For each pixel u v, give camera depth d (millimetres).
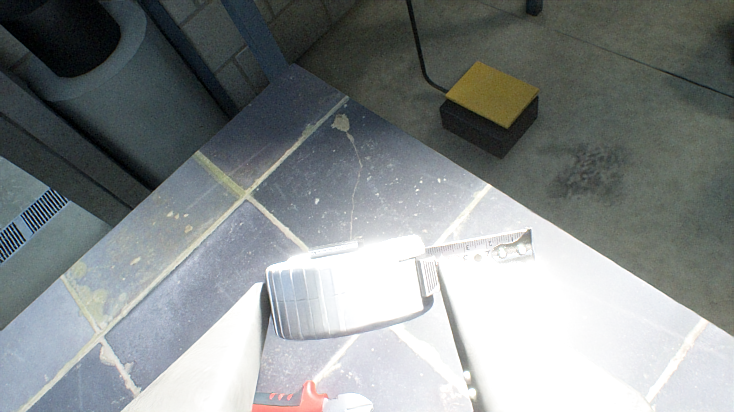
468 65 1652
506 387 126
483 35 1699
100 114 1117
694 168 1301
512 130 1390
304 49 1866
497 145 1401
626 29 1565
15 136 1216
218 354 155
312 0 1775
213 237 484
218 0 1514
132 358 443
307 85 550
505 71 1603
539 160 1422
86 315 477
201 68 1527
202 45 1552
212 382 143
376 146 488
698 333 344
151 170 1310
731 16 1493
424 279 183
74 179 1382
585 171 1371
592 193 1336
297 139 517
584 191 1345
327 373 394
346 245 179
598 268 381
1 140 1199
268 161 512
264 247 464
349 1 1907
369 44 1813
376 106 1666
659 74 1460
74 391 441
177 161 1308
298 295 174
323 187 480
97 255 509
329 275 171
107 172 1209
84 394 438
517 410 119
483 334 147
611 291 371
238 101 1767
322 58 1838
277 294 182
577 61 1553
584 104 1473
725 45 1452
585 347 357
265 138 528
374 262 173
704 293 1156
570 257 390
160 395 140
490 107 1364
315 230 459
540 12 1685
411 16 1369
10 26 983
